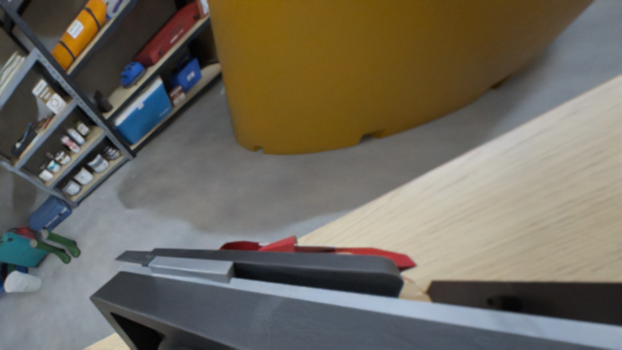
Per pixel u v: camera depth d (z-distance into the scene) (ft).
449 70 2.031
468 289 0.209
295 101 2.631
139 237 4.848
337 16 1.805
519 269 0.466
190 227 4.100
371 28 1.813
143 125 5.904
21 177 7.180
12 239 5.918
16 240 6.037
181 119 5.920
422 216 0.590
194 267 0.173
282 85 2.525
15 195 7.676
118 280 0.220
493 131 2.248
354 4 1.710
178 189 4.764
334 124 2.737
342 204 2.775
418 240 0.575
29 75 5.089
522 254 0.472
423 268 0.548
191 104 5.946
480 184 0.552
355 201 2.705
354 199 2.720
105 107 5.274
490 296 0.170
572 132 0.502
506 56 1.967
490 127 2.274
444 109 2.438
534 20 1.719
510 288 0.166
